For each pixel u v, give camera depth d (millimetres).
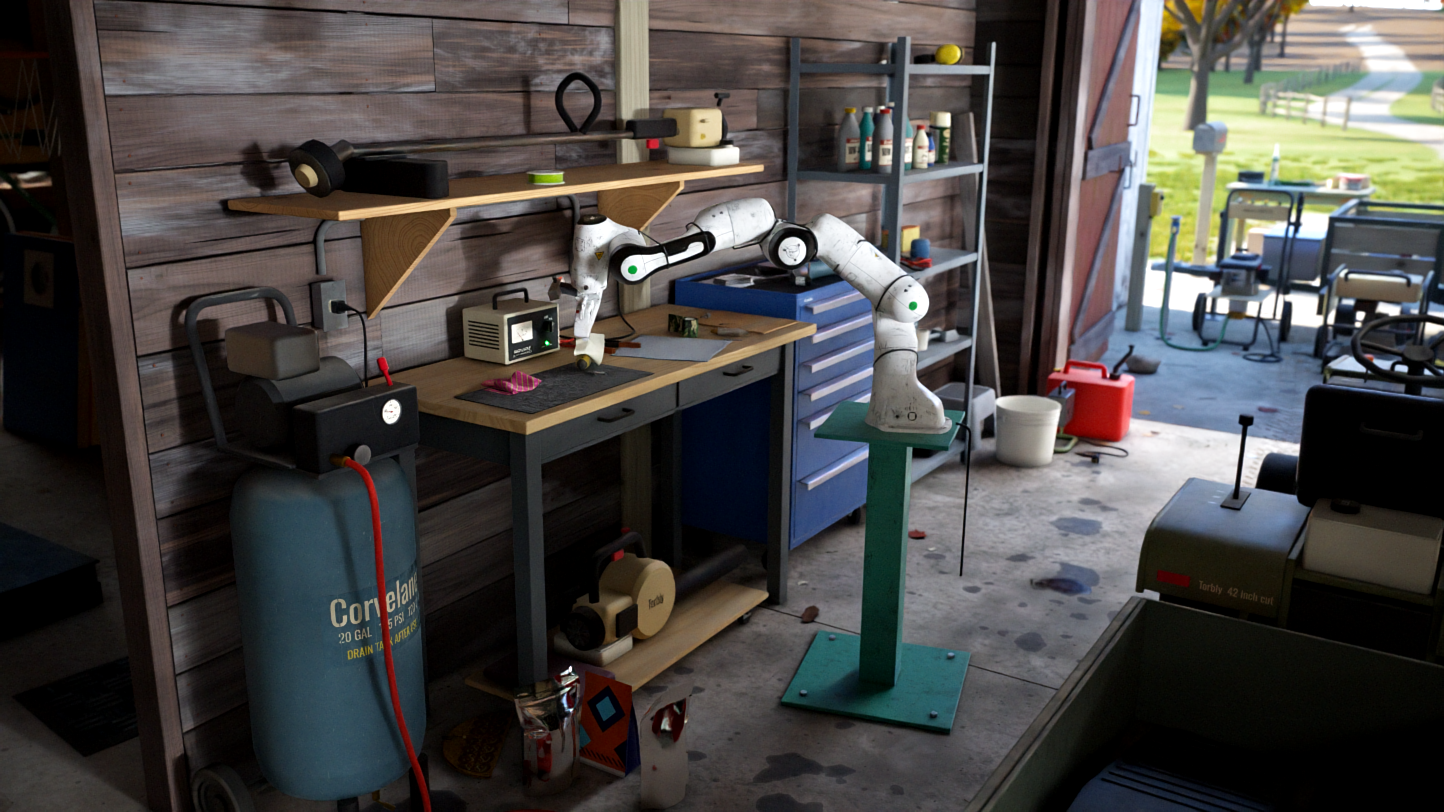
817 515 4076
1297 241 7761
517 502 2738
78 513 4570
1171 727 2549
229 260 2601
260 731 2551
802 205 4668
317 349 2414
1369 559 2885
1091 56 5681
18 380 5510
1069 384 5607
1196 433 5721
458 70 3073
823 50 4620
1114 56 6247
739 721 3148
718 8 3990
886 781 2887
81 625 3655
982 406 5480
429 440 2878
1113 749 2454
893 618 3258
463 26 3064
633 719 2897
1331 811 2128
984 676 3394
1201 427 5819
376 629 2498
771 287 3902
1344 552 2912
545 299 3488
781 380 3644
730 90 4128
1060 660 3491
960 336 5111
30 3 5189
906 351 3071
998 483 4996
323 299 2769
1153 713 2564
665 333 3490
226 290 2606
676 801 2787
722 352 3260
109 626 3650
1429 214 8066
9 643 3537
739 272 4188
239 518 2430
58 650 3497
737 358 3291
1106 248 6757
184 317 2532
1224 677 2464
